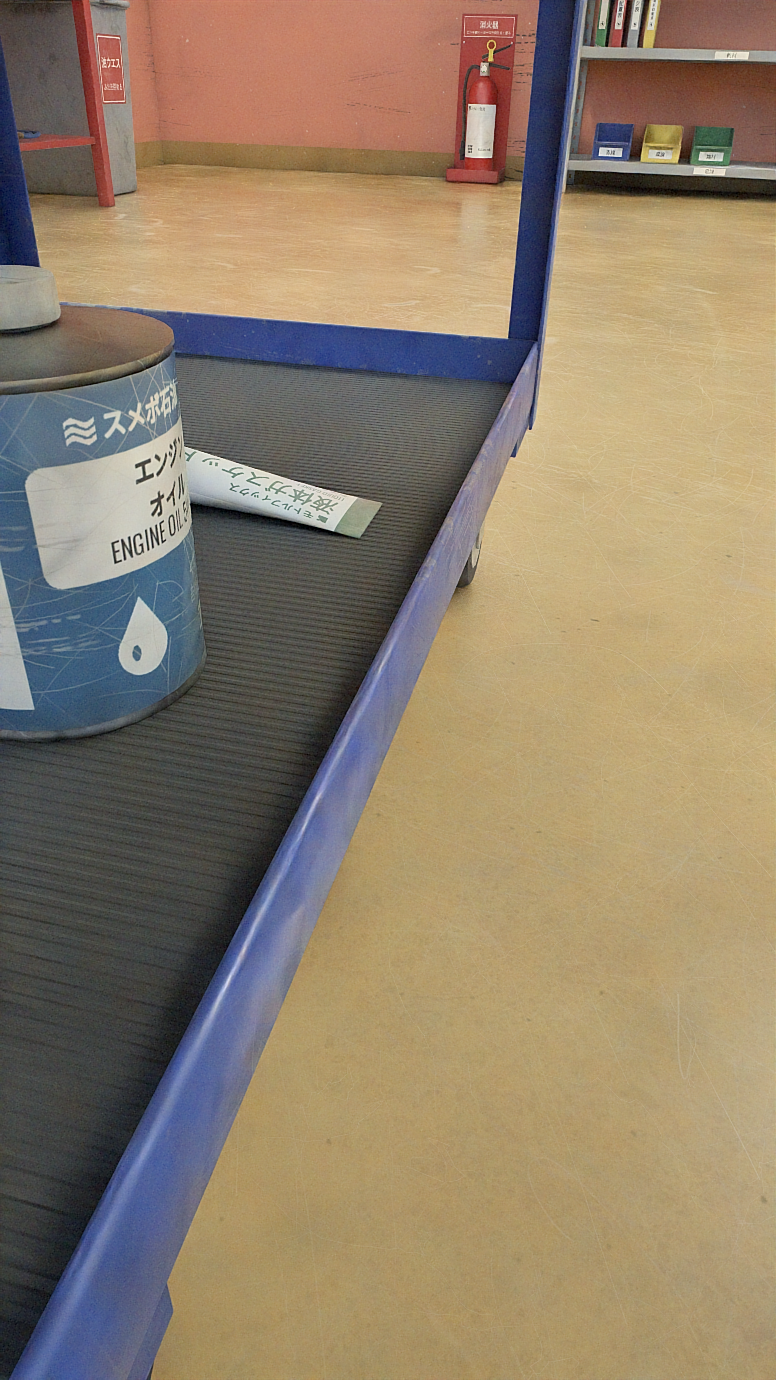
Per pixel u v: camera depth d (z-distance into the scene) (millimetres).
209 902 273
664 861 538
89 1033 235
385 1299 341
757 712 669
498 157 4186
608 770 608
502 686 689
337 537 492
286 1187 375
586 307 1870
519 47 3949
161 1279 192
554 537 918
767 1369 326
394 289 1980
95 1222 165
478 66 3930
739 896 516
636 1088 416
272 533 494
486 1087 414
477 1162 385
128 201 3198
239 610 422
